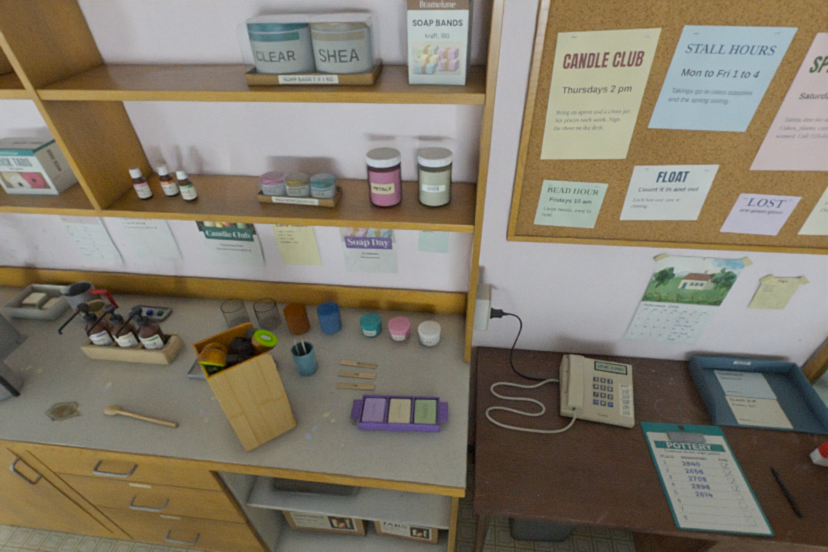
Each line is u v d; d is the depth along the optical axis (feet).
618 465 3.981
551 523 5.258
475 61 3.173
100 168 3.500
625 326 4.698
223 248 4.611
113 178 3.635
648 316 4.550
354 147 3.714
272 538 5.321
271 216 3.415
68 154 3.227
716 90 3.075
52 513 5.203
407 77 2.949
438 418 3.671
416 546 5.429
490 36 2.421
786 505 3.679
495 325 4.914
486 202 3.913
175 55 3.386
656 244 3.919
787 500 3.710
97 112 3.438
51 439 3.711
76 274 5.077
